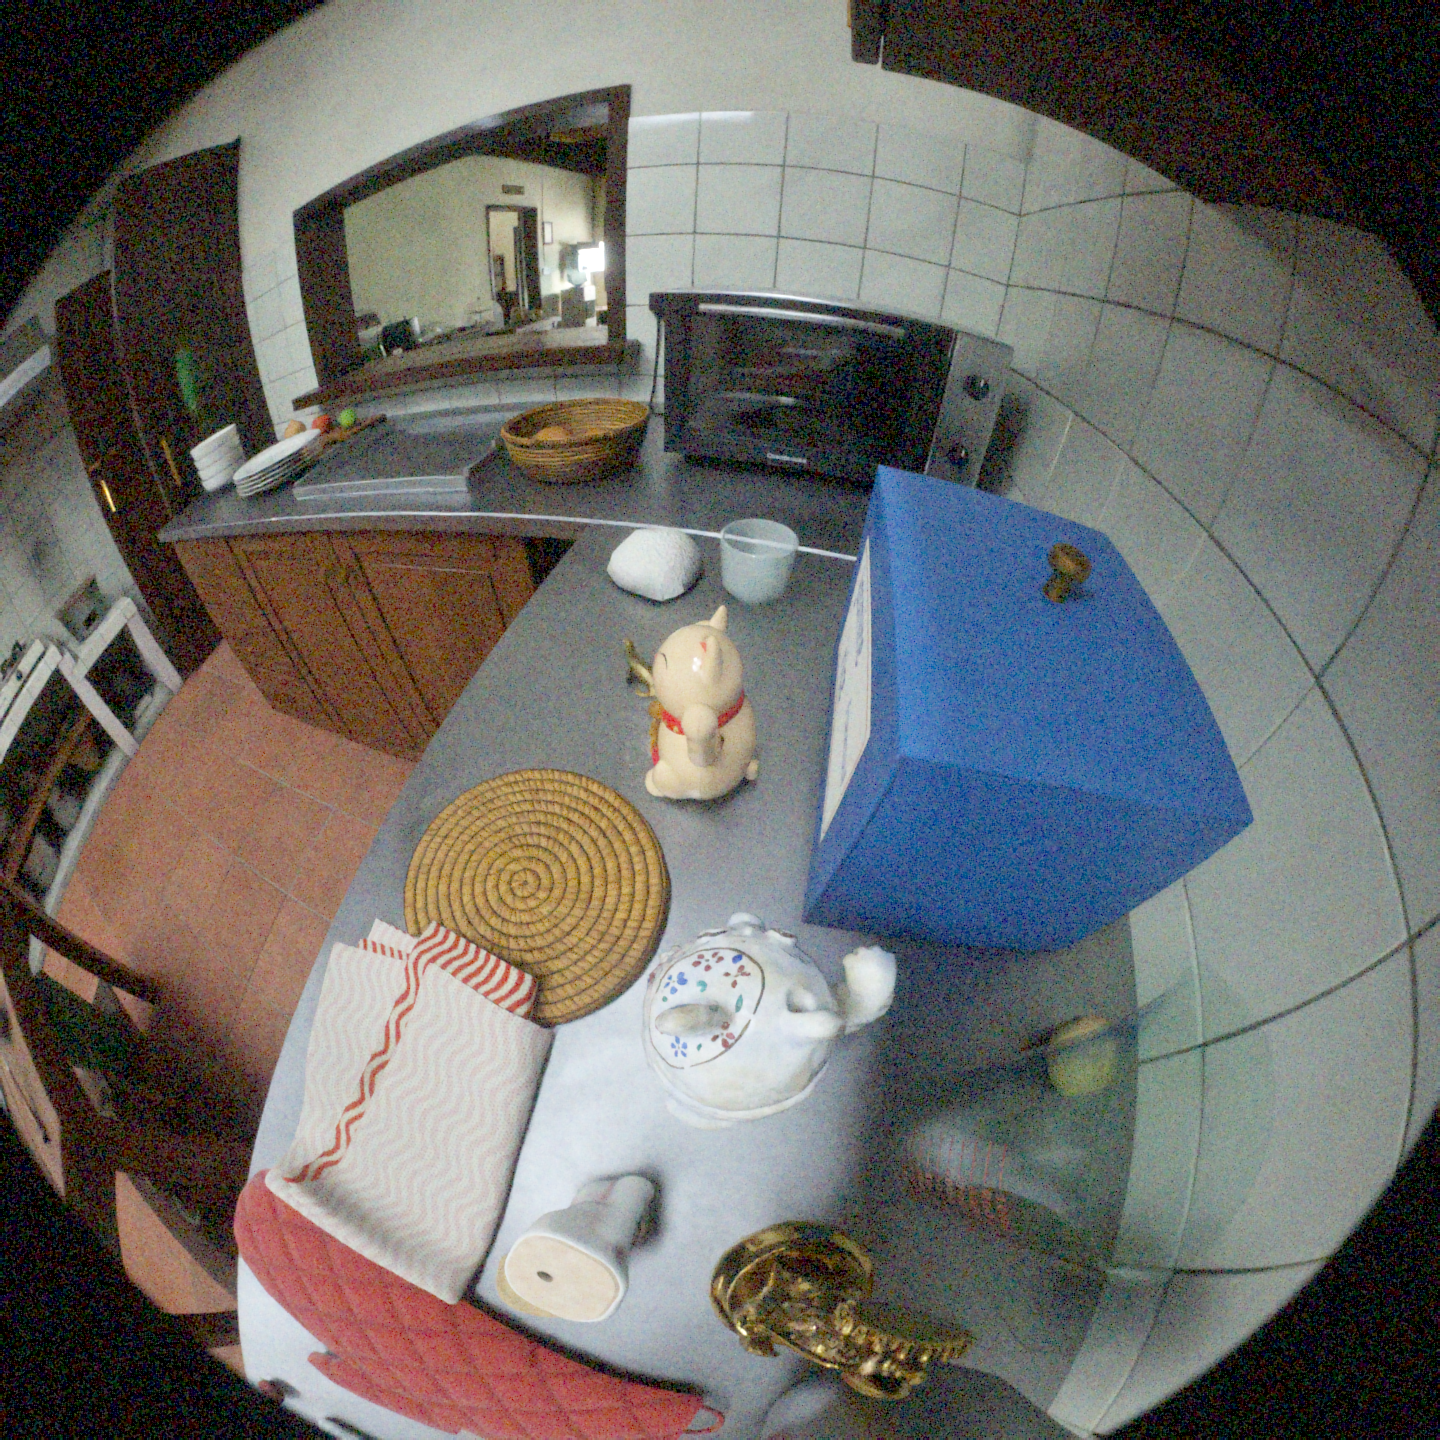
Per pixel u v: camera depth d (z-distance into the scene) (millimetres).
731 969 161
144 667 1363
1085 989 240
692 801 328
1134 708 166
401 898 267
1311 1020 83
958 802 160
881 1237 154
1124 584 235
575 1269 99
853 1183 178
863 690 233
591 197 3980
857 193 518
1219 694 221
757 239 626
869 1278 132
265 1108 154
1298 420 116
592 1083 212
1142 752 151
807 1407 58
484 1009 211
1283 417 129
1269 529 167
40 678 598
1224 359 168
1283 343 102
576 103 398
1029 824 161
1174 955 211
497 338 976
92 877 795
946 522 251
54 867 669
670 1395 74
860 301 594
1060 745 152
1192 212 118
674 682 272
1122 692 172
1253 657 190
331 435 881
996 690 167
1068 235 336
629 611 451
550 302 4366
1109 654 188
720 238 634
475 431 798
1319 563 126
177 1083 429
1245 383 155
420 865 271
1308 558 135
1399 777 68
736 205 577
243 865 1031
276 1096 162
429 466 689
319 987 218
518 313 3293
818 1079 173
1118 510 353
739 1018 147
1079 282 349
